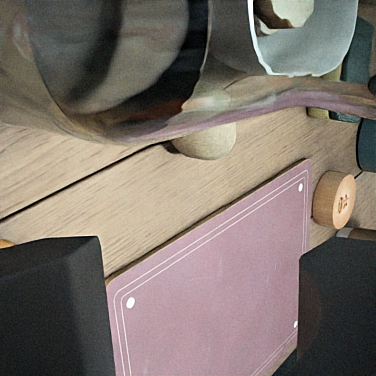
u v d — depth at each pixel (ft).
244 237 1.521
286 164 1.648
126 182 1.141
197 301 1.416
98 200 1.092
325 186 1.827
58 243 0.335
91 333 0.329
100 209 1.102
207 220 1.368
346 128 1.937
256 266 1.614
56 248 0.315
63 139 0.990
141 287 1.229
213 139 1.091
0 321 0.242
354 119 1.706
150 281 1.249
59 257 0.284
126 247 1.187
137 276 1.210
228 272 1.500
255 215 1.539
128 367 1.262
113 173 1.106
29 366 0.263
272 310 1.768
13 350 0.252
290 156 1.656
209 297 1.456
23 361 0.259
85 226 1.082
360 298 0.193
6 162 0.911
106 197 1.107
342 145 1.942
